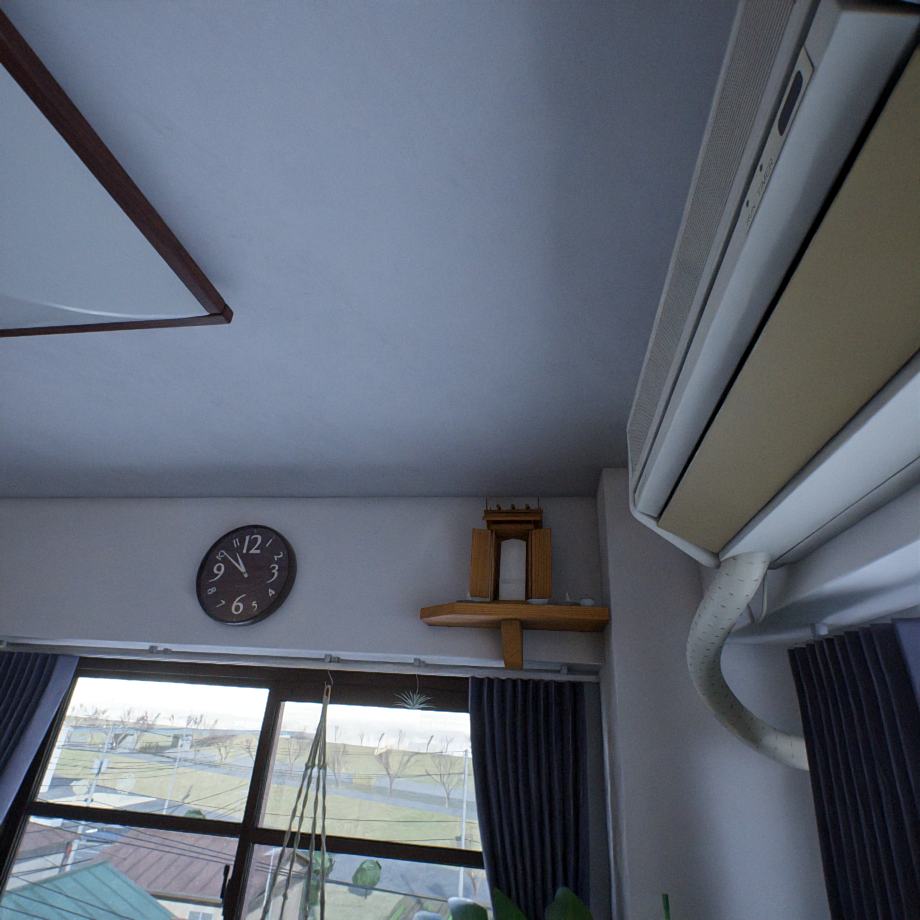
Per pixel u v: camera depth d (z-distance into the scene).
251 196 0.686
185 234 0.749
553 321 0.865
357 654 1.453
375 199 0.679
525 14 0.492
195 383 1.099
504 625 1.240
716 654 0.862
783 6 0.289
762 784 1.006
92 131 0.587
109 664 1.799
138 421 1.266
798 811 0.980
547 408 1.105
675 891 0.956
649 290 0.792
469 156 0.620
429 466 1.397
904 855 0.601
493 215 0.690
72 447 1.424
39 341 0.999
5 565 1.706
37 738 1.523
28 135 0.557
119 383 1.117
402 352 0.963
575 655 1.331
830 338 0.365
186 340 0.969
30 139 0.560
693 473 0.602
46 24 0.523
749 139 0.333
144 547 1.658
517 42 0.513
